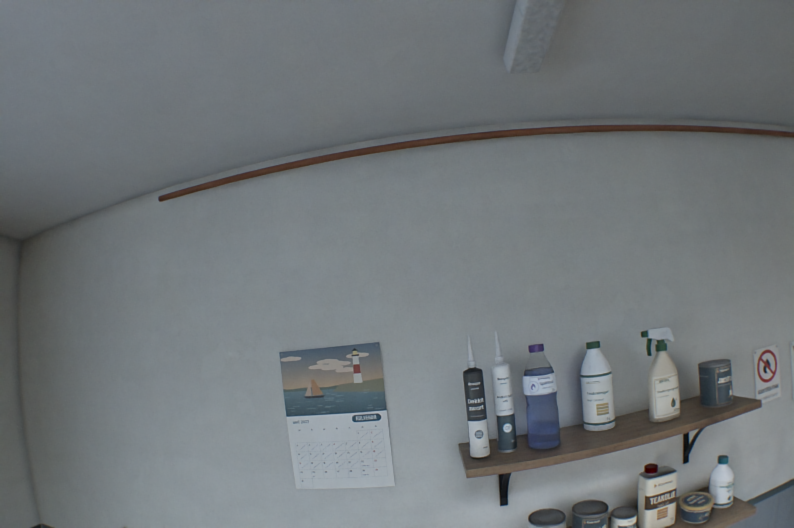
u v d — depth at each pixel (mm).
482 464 783
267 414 1070
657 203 969
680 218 952
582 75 811
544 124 1049
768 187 899
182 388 1120
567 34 665
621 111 971
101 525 1118
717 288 908
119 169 1016
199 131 926
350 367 1047
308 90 839
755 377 846
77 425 1176
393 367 1035
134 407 1142
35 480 1192
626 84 829
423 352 1028
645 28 606
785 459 784
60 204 1130
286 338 1088
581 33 656
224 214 1165
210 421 1094
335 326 1071
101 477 1137
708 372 759
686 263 935
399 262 1065
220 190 1179
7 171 820
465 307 1025
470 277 1032
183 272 1165
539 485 936
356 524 996
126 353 1168
